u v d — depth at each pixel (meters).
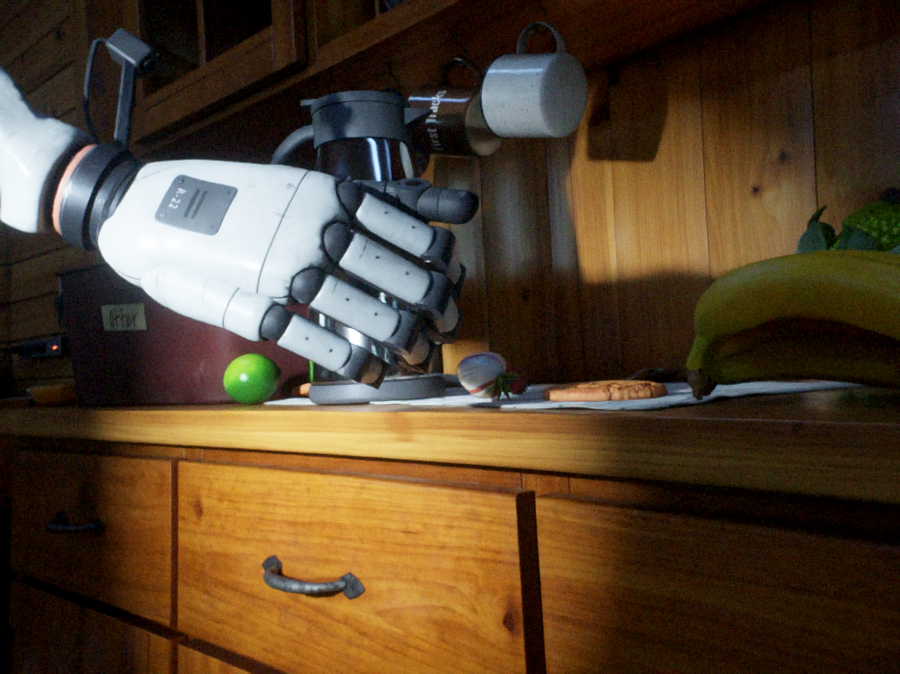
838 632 0.381
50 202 0.471
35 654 1.090
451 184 1.272
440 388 0.755
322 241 0.451
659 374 0.882
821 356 0.528
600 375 1.068
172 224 0.462
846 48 0.864
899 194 0.827
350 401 0.716
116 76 2.140
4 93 0.472
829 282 0.437
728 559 0.416
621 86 1.051
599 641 0.471
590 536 0.475
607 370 1.061
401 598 0.593
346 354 0.461
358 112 0.743
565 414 0.471
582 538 0.479
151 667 0.867
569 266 1.106
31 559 1.114
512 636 0.517
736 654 0.414
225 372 0.844
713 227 0.959
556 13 0.898
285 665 0.696
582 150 1.093
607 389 0.571
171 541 0.848
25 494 1.138
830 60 0.874
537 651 0.519
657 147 1.013
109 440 0.928
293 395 0.916
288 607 0.695
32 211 0.467
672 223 0.996
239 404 0.883
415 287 0.473
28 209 0.467
